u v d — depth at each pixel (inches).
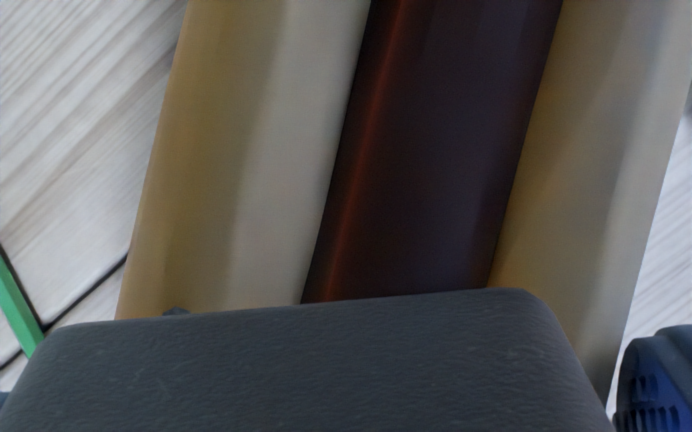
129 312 5.41
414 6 5.20
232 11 5.12
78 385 2.43
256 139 5.06
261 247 5.22
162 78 12.12
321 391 2.31
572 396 2.21
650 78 5.25
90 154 12.41
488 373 2.32
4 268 12.63
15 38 12.48
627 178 5.32
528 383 2.26
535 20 5.27
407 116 5.25
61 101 12.43
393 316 2.66
